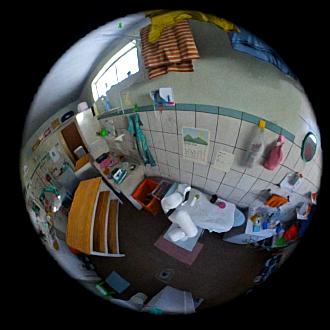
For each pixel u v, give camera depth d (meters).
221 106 0.458
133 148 1.320
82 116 1.163
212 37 0.141
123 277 0.565
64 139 2.430
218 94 0.420
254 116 0.364
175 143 0.849
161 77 0.508
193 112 0.586
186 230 0.427
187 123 0.665
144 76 0.548
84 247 0.410
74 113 1.698
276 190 0.458
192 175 0.991
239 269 0.486
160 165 1.200
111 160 1.658
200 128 0.632
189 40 0.152
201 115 0.569
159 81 0.537
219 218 0.733
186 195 0.573
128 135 1.188
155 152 1.091
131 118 0.859
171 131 0.789
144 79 0.569
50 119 0.866
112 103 0.953
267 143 0.387
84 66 0.388
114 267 0.702
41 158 0.809
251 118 0.384
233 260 0.700
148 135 0.975
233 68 0.255
